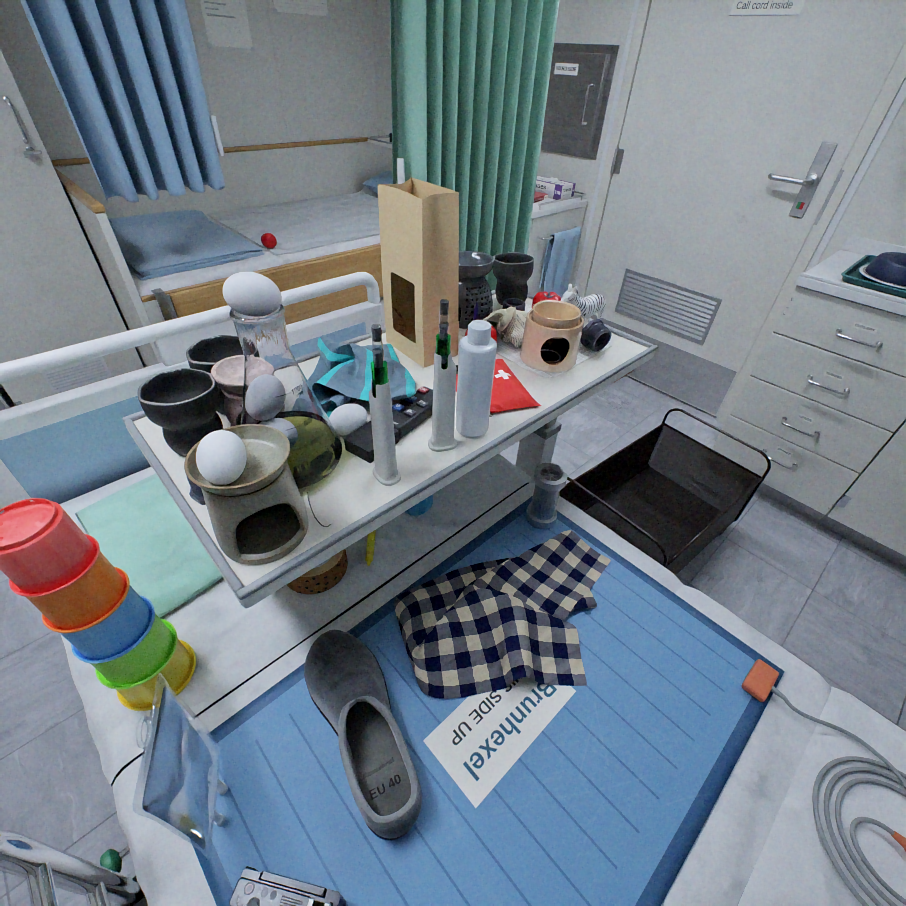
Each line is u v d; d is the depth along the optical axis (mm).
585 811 577
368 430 666
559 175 2438
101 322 1974
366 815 524
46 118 1956
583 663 718
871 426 1541
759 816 587
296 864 530
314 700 645
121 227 2146
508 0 1047
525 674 665
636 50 1947
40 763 1150
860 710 686
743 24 1685
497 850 546
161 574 774
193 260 1888
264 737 625
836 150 1648
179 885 516
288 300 1080
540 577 829
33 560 451
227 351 719
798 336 1584
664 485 1857
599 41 2043
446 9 1026
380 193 736
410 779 551
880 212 1633
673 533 1670
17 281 1733
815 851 560
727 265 2047
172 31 1466
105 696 660
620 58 2012
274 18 2305
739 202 1919
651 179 2124
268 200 2680
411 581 822
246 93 2378
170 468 622
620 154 2175
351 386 718
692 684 700
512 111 1200
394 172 1204
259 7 2245
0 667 1319
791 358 1626
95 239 1719
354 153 2880
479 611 756
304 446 565
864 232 1684
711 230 2035
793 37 1608
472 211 1323
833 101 1602
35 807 1085
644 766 617
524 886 523
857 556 1739
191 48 1493
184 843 543
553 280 2420
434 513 944
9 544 435
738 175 1883
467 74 1103
